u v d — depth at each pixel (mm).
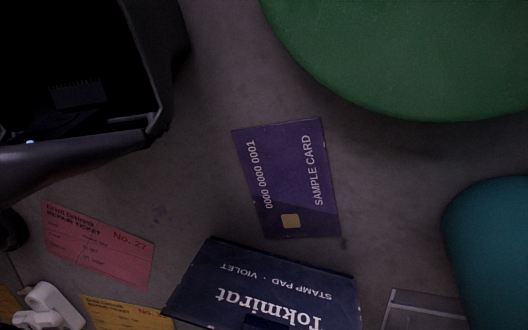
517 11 134
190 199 234
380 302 244
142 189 240
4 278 358
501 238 143
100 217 268
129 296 320
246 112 189
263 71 175
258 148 198
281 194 212
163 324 331
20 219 291
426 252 211
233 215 233
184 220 247
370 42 148
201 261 216
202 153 211
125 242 276
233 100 187
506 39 137
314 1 142
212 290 194
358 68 150
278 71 173
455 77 145
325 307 199
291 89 176
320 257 235
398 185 191
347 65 150
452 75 145
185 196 234
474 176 178
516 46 136
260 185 212
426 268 218
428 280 223
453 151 173
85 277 320
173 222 251
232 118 193
